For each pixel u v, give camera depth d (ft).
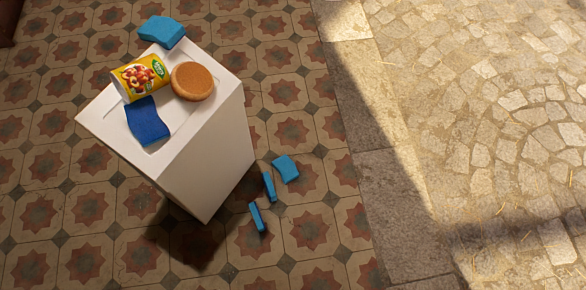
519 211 3.908
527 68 4.910
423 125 4.420
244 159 3.742
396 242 3.730
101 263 3.554
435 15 5.341
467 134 4.369
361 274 3.570
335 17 5.254
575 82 4.808
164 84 2.328
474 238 3.758
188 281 3.501
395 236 3.759
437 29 5.206
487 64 4.910
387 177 4.075
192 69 2.399
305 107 4.494
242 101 2.850
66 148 4.157
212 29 5.091
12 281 3.435
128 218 3.783
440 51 5.010
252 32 5.076
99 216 3.784
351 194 3.970
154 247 3.648
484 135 4.365
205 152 2.752
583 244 3.735
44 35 5.005
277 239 3.721
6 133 4.234
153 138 2.257
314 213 3.860
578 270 3.604
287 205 3.896
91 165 4.062
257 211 3.628
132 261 3.575
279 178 4.042
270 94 4.576
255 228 3.770
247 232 3.748
